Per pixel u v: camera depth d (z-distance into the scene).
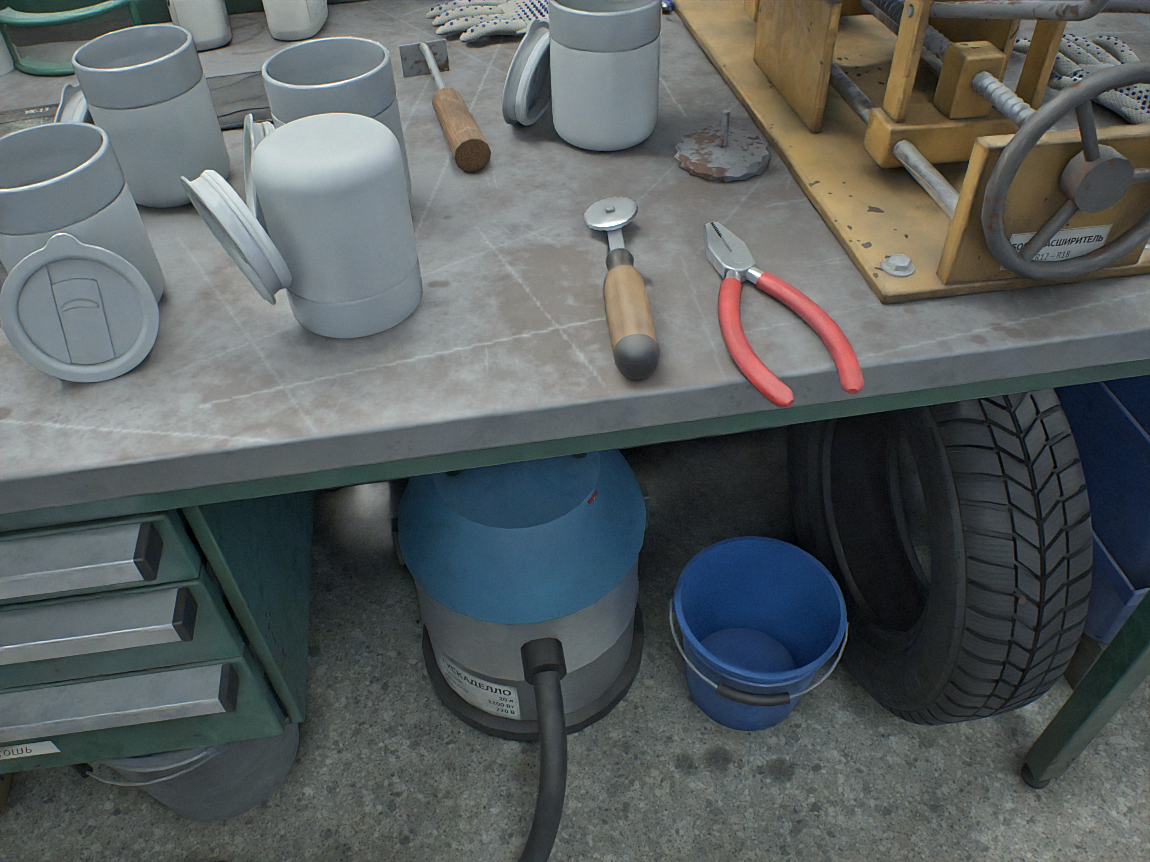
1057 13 0.447
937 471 0.961
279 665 0.728
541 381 0.513
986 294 0.562
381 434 0.493
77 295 0.499
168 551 0.577
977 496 0.926
